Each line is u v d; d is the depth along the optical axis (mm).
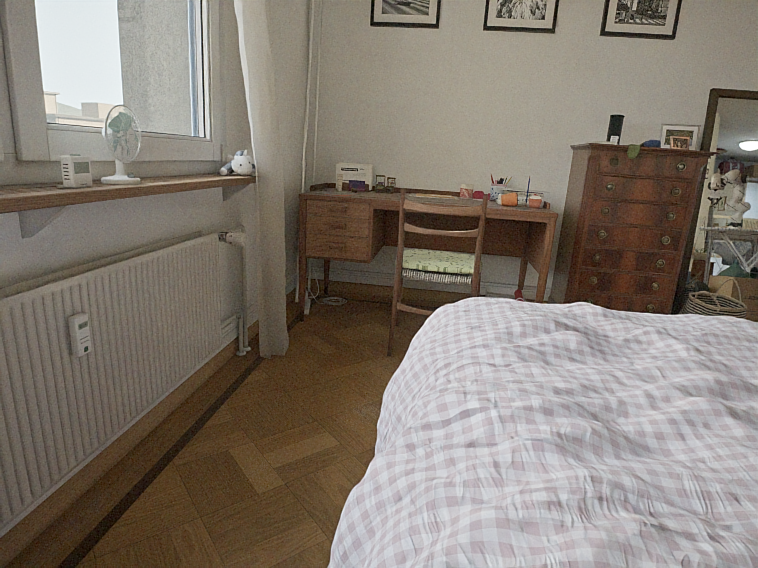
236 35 1974
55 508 1181
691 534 342
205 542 1153
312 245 2575
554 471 408
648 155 2479
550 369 596
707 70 2709
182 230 1708
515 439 444
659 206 2538
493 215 2408
